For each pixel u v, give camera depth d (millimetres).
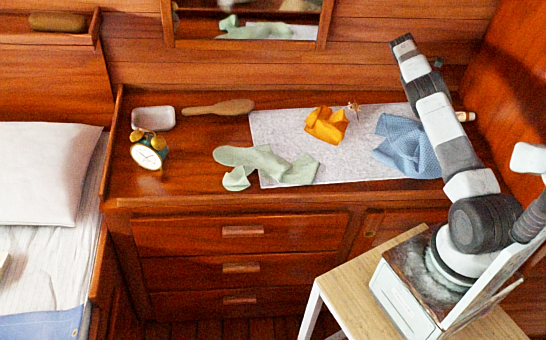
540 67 1271
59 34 1233
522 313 1717
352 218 1437
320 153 1442
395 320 1135
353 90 1671
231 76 1575
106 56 1471
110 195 1280
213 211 1345
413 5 1436
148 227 1339
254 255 1515
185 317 1817
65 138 1474
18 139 1435
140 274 1577
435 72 1152
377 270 1131
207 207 1289
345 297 1255
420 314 1024
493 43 1482
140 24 1398
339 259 1624
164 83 1571
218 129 1482
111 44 1441
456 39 1545
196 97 1574
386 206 1405
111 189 1293
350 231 1493
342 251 1584
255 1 1364
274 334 1952
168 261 1490
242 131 1485
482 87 1546
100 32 1407
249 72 1569
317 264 1594
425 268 1059
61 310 1216
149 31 1419
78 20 1271
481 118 1554
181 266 1521
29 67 1453
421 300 1008
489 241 923
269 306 1811
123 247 1443
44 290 1264
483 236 916
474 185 975
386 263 1084
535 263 1413
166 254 1458
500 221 926
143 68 1518
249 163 1376
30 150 1404
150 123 1471
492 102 1491
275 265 1573
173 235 1382
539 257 1385
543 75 1259
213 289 1677
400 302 1080
